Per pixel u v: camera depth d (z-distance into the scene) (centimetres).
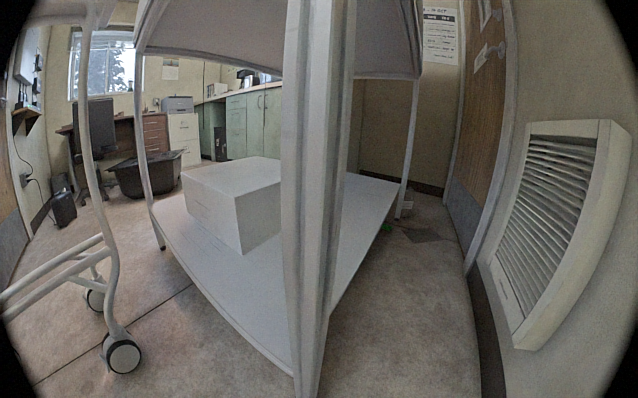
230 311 27.8
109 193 119.9
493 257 38.4
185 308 46.6
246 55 77.3
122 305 37.6
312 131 9.5
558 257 14.7
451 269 71.8
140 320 36.4
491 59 56.9
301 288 14.8
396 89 161.1
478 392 24.0
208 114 235.6
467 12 81.3
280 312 29.3
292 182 11.2
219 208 42.1
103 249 26.3
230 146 221.0
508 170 46.4
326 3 6.9
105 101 85.3
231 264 38.9
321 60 8.1
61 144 82.8
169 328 38.4
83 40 11.1
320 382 34.0
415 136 165.4
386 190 97.1
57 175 80.6
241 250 41.5
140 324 35.2
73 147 95.0
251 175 53.0
